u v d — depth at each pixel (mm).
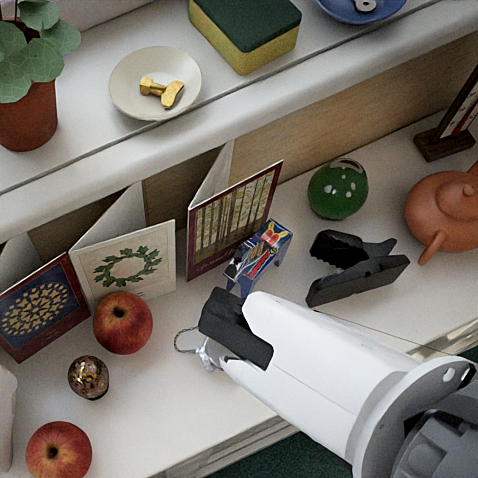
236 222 546
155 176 532
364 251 559
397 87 578
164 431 564
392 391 205
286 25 445
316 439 224
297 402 230
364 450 210
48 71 372
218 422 561
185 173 549
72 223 541
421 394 208
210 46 486
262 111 461
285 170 632
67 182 453
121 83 470
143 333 545
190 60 463
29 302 507
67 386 590
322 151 630
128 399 578
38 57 373
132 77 475
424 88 604
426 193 575
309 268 608
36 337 575
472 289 582
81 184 451
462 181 559
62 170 458
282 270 610
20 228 455
